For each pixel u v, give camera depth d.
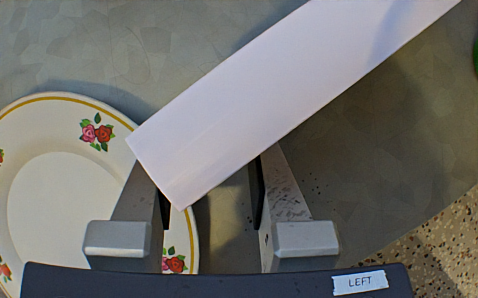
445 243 0.876
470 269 0.887
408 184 0.228
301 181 0.227
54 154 0.218
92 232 0.095
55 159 0.218
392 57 0.220
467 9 0.217
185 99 0.094
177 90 0.221
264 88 0.092
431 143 0.226
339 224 0.230
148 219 0.106
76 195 0.220
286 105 0.093
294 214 0.110
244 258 0.231
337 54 0.092
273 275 0.089
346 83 0.094
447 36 0.219
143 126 0.094
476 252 0.882
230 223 0.229
